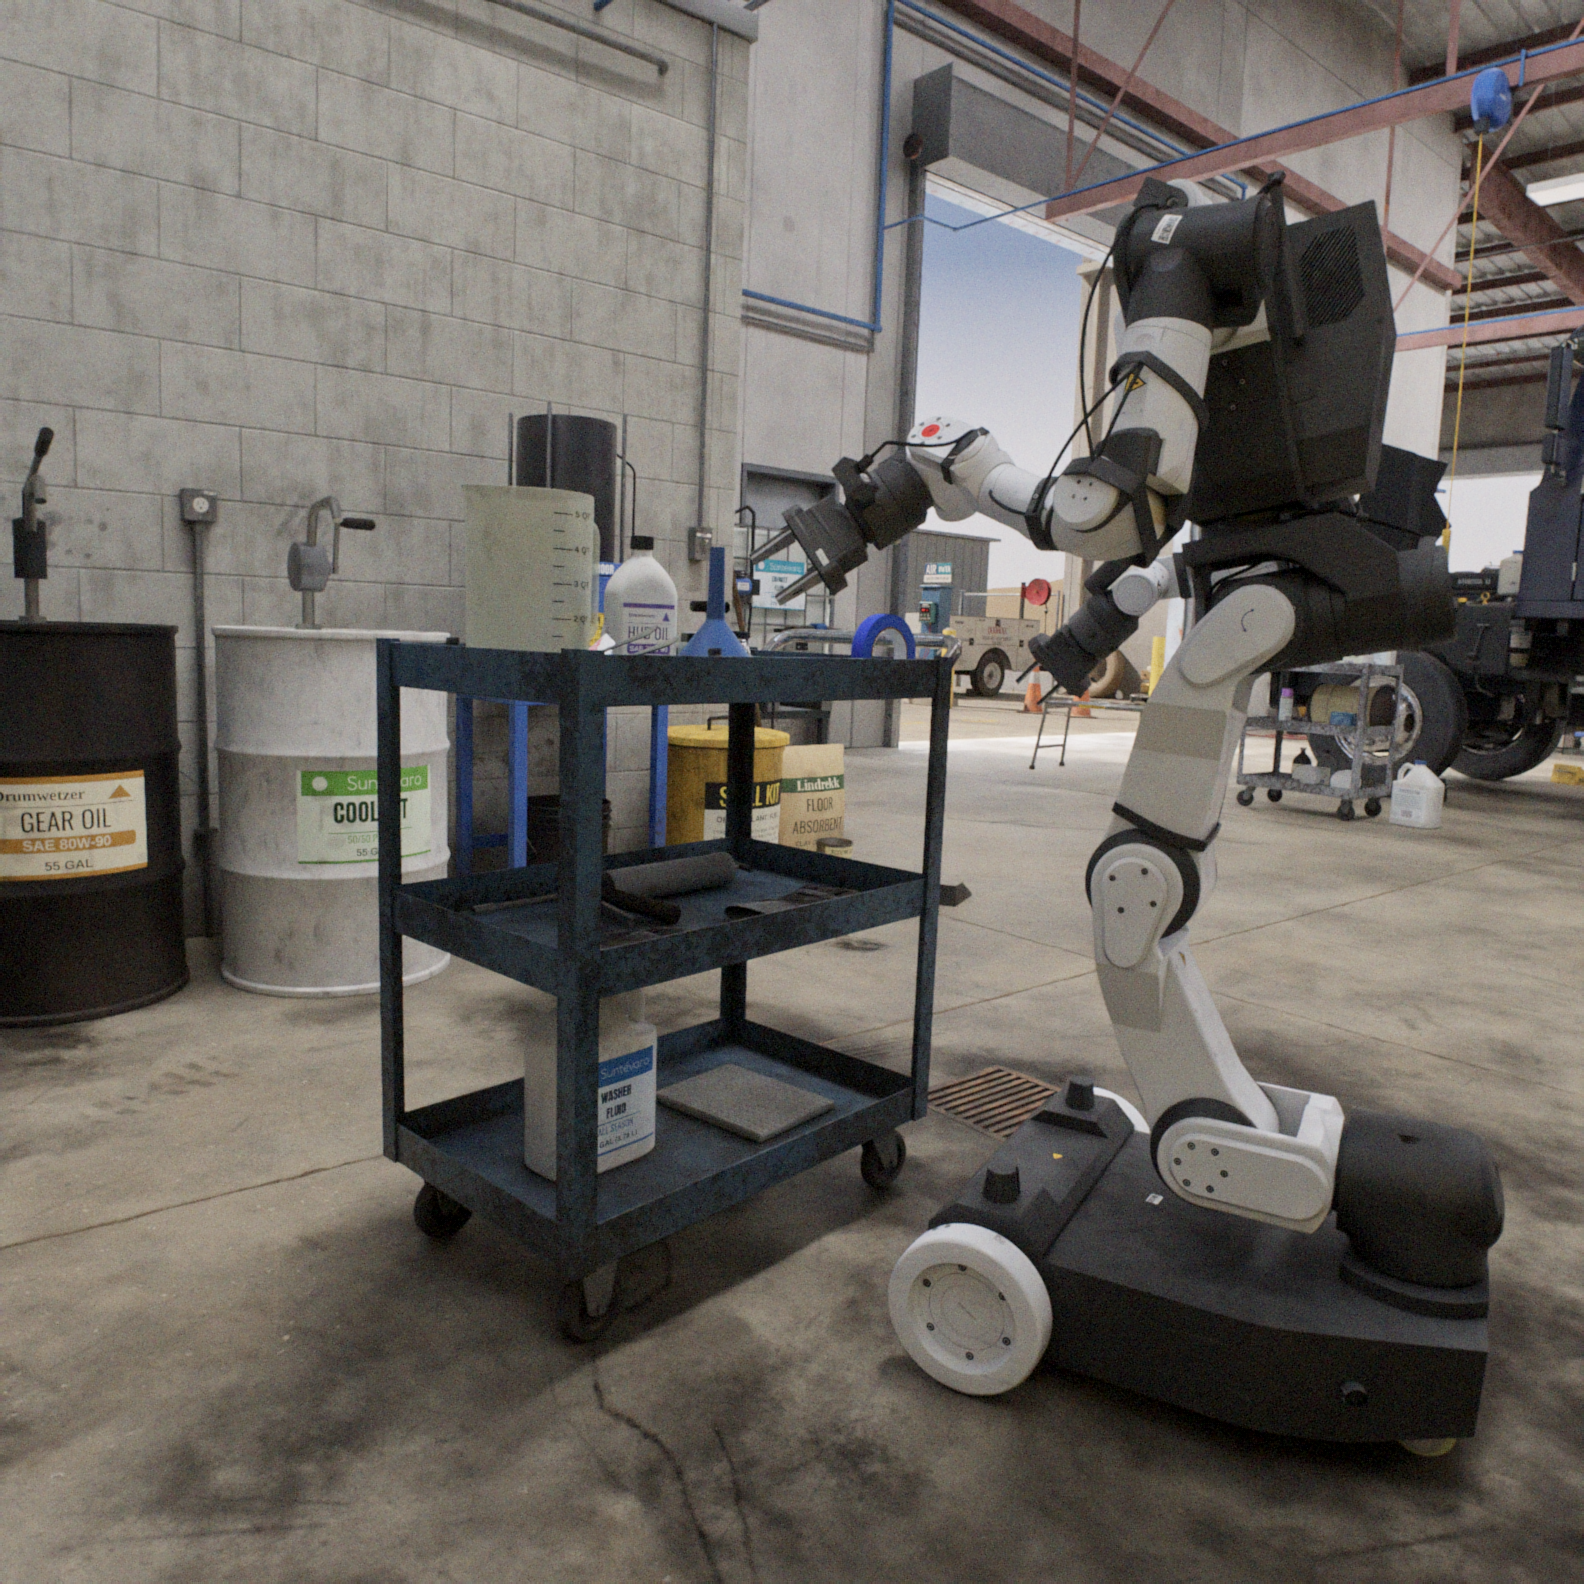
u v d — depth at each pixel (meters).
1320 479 1.279
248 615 3.193
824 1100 1.893
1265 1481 1.246
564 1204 1.366
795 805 4.294
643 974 1.399
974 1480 1.238
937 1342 1.410
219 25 2.943
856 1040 2.612
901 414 9.236
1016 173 9.186
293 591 3.262
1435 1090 2.417
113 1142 1.943
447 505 3.519
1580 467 6.515
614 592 1.725
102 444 2.910
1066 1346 1.373
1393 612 1.274
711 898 1.871
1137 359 1.152
